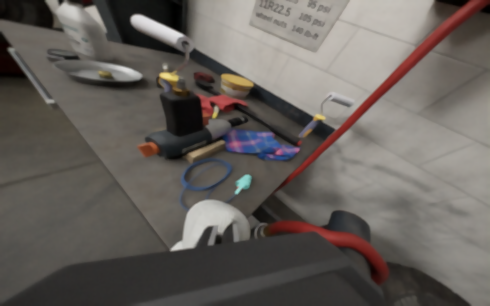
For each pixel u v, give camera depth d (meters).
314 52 0.561
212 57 0.874
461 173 0.475
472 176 0.463
